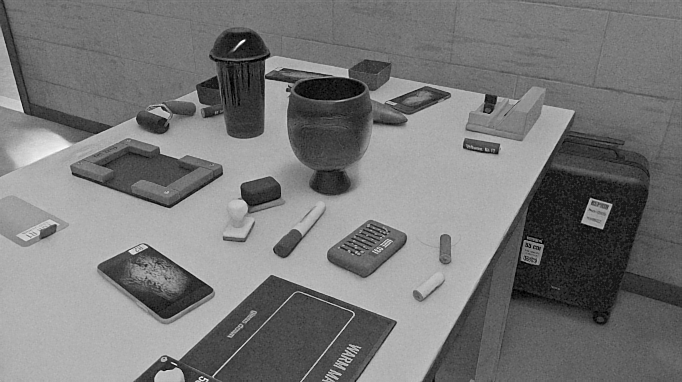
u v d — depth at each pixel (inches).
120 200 34.93
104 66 111.07
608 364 67.54
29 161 110.10
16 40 120.81
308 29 85.92
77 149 40.85
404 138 43.07
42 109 126.16
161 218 33.26
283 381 22.81
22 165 108.67
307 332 25.17
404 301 27.30
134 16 101.76
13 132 121.37
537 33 70.67
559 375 66.02
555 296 73.22
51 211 33.77
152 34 101.51
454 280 28.69
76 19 109.27
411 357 24.25
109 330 25.42
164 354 24.24
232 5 90.69
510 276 53.83
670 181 70.50
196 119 45.71
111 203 34.62
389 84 53.23
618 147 69.46
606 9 65.99
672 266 74.77
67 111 122.68
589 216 66.41
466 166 39.29
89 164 37.28
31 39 118.28
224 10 91.84
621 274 68.41
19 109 132.02
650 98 67.69
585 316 74.58
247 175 37.83
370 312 26.32
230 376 23.00
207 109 45.72
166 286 27.51
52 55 117.21
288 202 34.95
